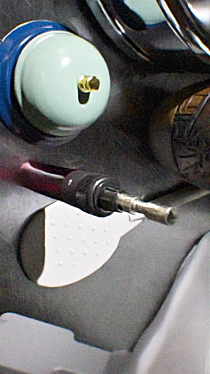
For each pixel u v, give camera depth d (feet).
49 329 0.440
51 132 0.963
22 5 0.957
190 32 0.902
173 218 0.685
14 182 1.011
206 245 0.466
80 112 0.918
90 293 1.193
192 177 1.096
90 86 0.871
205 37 0.923
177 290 0.404
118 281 1.246
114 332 1.267
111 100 1.136
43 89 0.877
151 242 1.299
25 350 0.404
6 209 1.009
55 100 0.885
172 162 1.125
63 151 1.075
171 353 0.347
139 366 0.345
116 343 1.279
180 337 0.357
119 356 0.418
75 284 1.158
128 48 1.072
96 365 0.400
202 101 1.032
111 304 1.244
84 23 1.054
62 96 0.886
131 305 1.291
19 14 0.957
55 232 1.077
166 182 1.298
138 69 1.172
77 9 1.038
